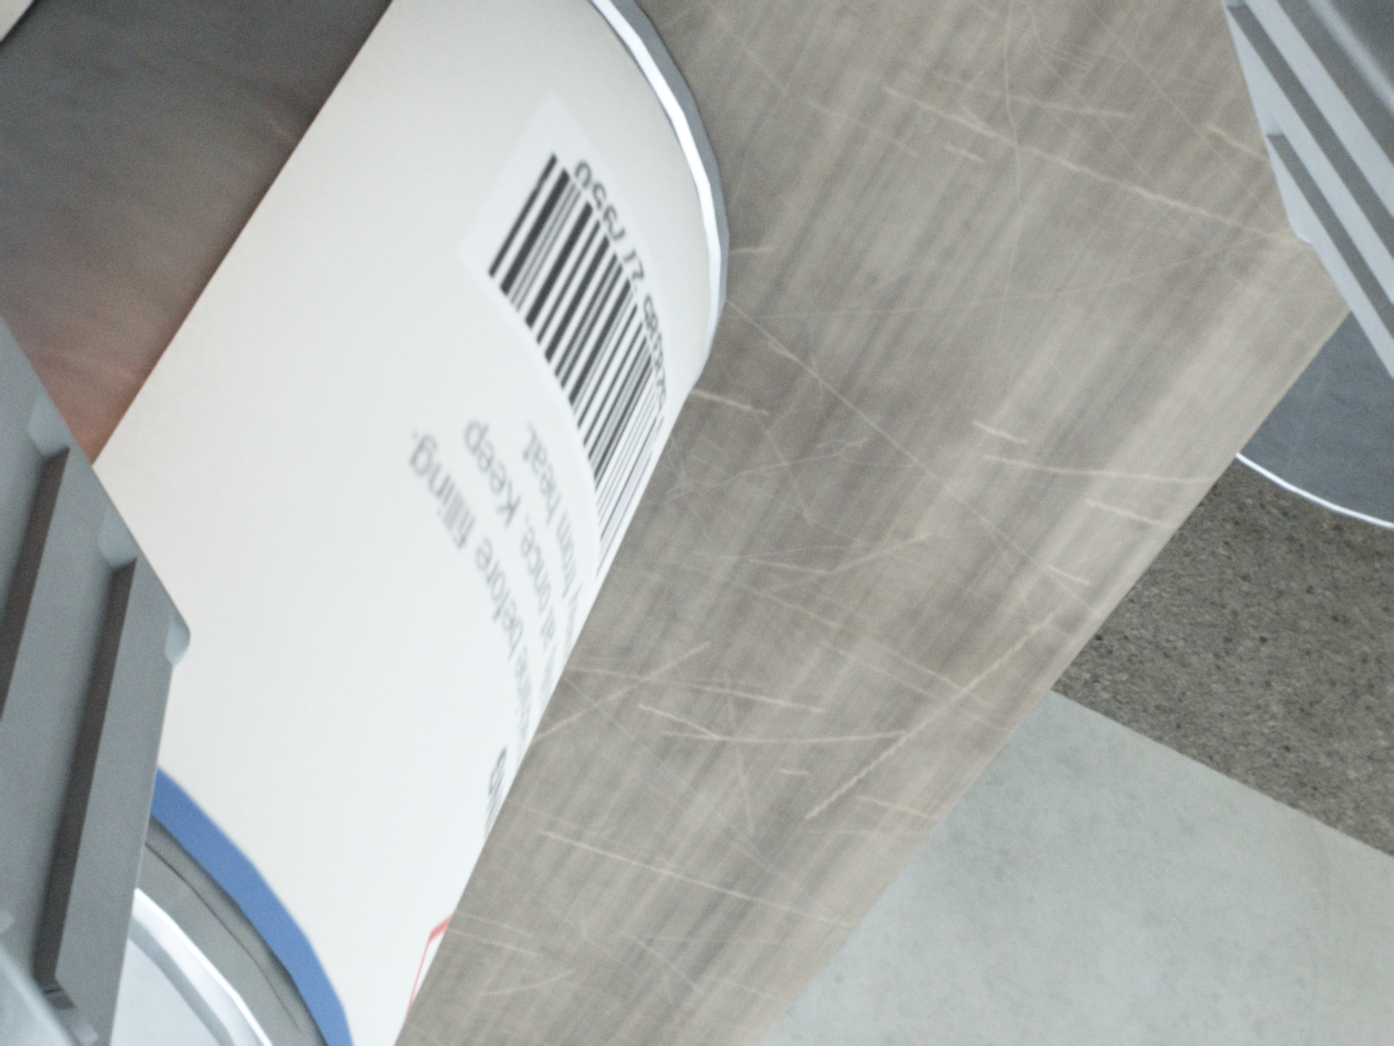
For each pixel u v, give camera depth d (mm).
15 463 103
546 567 313
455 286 300
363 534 280
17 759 94
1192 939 1056
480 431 299
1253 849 1092
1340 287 100
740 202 357
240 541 268
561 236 317
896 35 330
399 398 289
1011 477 377
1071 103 329
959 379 367
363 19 307
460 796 297
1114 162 333
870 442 381
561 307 316
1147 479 369
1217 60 318
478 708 298
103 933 96
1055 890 1048
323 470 278
